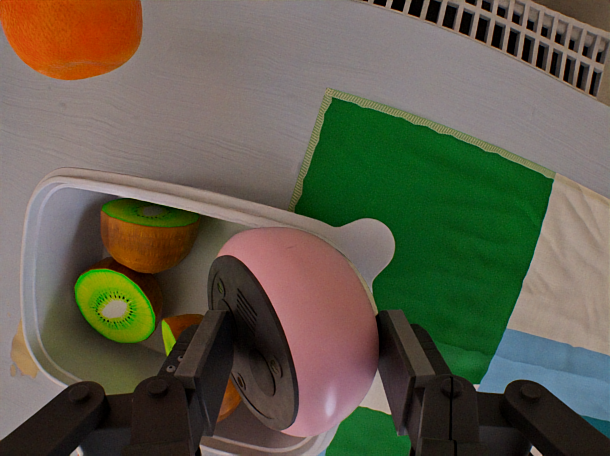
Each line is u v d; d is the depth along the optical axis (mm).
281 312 87
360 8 188
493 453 63
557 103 182
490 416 65
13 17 98
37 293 157
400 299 200
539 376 196
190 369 78
